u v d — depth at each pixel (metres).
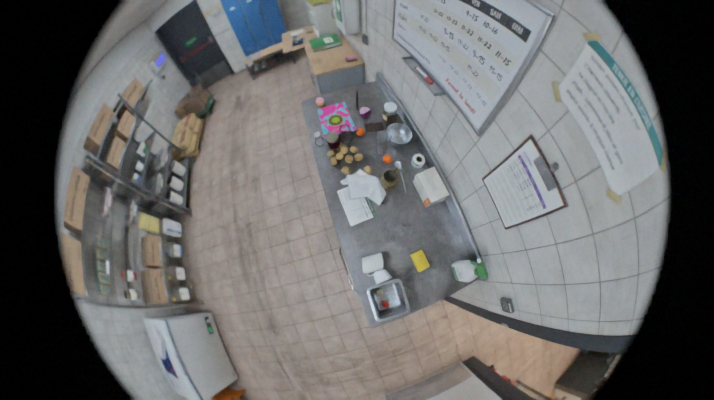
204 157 2.273
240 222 1.914
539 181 0.390
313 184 2.044
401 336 1.480
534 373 0.974
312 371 1.341
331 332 1.514
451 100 0.670
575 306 0.241
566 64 0.171
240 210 1.964
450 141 0.815
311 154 2.177
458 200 0.914
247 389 1.152
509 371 1.118
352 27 1.175
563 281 0.315
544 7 0.119
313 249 1.807
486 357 1.277
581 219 0.256
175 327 0.857
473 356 1.299
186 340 0.891
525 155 0.420
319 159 1.117
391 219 0.982
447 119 0.770
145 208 1.347
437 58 0.626
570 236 0.298
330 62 1.513
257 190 2.044
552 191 0.347
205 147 2.342
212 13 1.508
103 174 0.573
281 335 1.488
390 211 0.997
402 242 0.939
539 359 1.063
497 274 0.695
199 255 1.768
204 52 2.229
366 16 1.001
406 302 0.748
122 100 0.700
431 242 0.932
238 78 2.942
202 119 2.447
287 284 1.685
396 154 1.113
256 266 1.745
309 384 1.272
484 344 1.348
